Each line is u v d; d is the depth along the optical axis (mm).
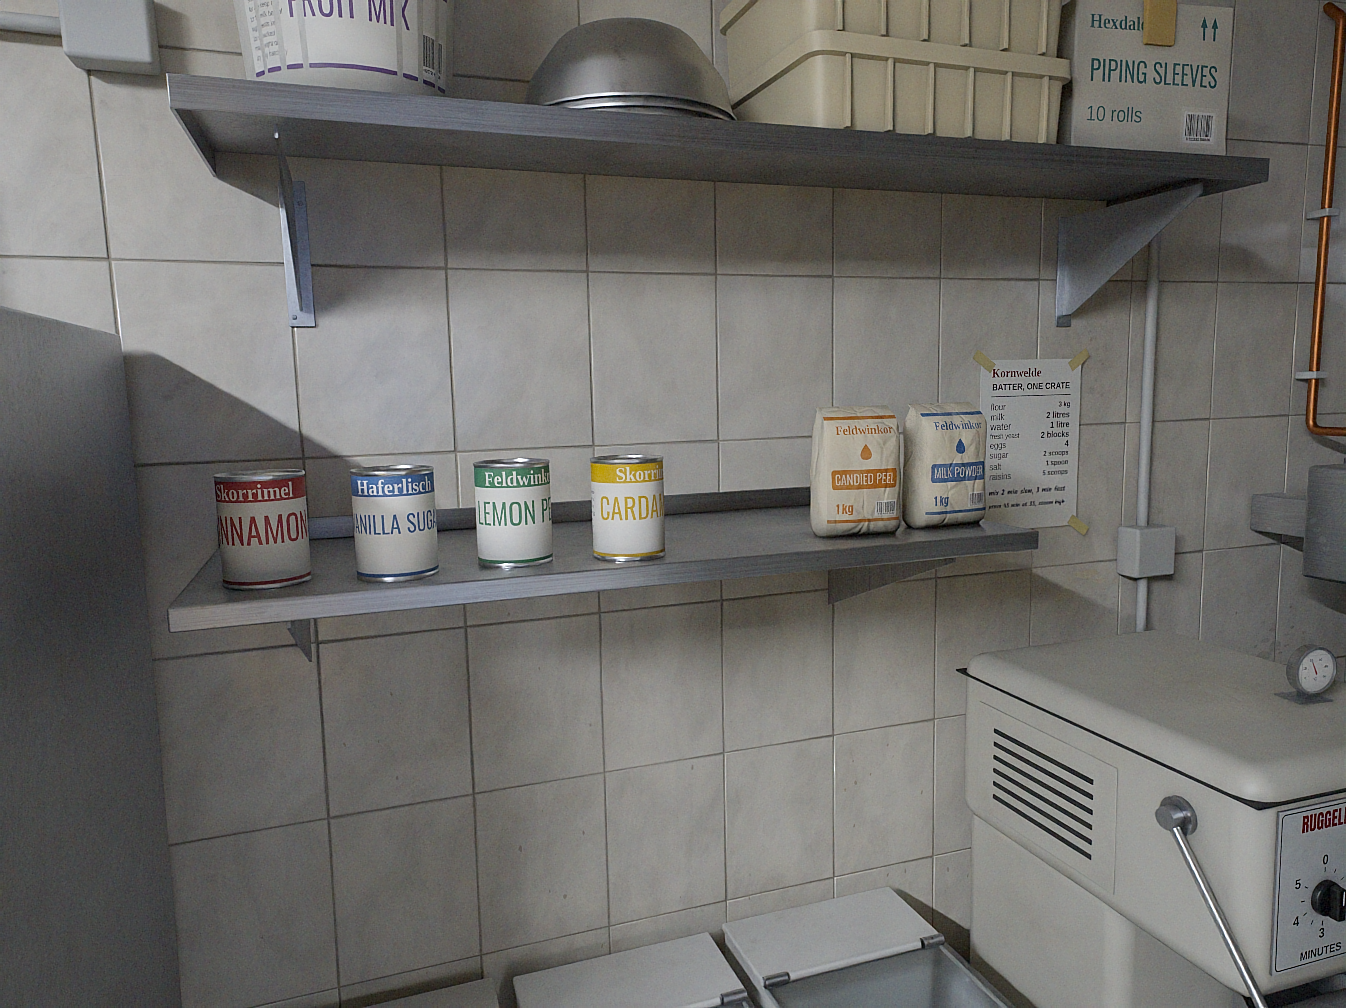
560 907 1441
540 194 1310
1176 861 1176
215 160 1174
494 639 1359
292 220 1127
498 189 1291
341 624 1286
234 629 1242
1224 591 1830
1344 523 1594
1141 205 1455
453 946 1391
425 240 1266
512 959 1424
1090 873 1315
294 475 951
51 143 1117
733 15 1286
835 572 1503
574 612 1395
